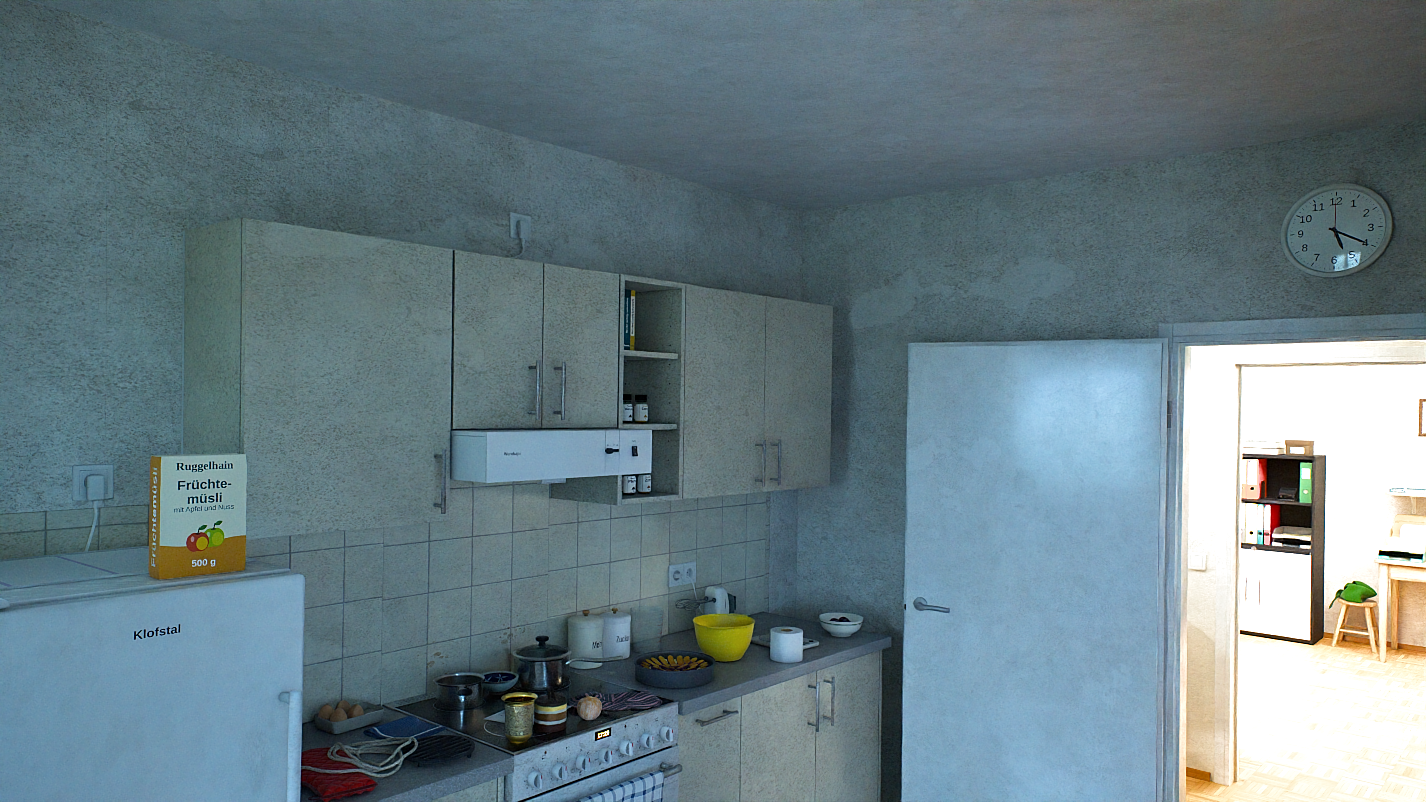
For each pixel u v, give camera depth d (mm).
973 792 3625
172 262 2437
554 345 2904
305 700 2699
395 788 2254
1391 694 6493
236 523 2016
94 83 2311
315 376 2362
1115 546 3392
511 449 2608
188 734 1863
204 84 2488
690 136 3184
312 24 2302
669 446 3346
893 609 4071
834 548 4260
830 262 4279
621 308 3104
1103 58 2442
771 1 2118
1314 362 4600
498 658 3173
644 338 3425
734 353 3522
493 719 2731
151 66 2399
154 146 2405
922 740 3716
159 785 1828
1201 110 2859
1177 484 3367
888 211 4094
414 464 2564
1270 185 3191
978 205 3835
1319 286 3103
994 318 3789
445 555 3018
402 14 2229
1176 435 3355
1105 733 3409
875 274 4132
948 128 3056
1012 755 3558
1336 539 8033
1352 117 2925
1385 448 7828
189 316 2425
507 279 2774
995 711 3586
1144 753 3352
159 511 1919
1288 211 3127
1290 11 2159
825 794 3552
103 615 1754
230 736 1919
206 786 1889
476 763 2411
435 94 2800
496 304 2748
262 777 1967
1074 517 3455
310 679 2708
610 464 2875
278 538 2634
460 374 2663
